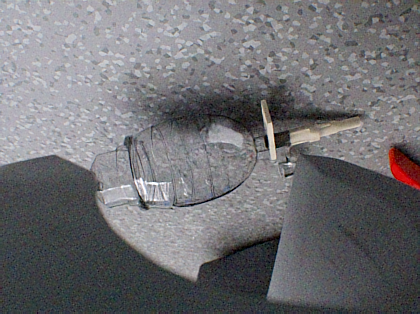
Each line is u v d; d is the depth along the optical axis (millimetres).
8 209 69
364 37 146
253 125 198
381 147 201
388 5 132
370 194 88
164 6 145
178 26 152
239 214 279
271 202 260
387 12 135
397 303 75
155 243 339
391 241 81
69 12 150
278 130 199
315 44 153
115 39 160
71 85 186
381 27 141
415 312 66
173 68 172
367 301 88
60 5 147
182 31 154
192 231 310
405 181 200
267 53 159
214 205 271
